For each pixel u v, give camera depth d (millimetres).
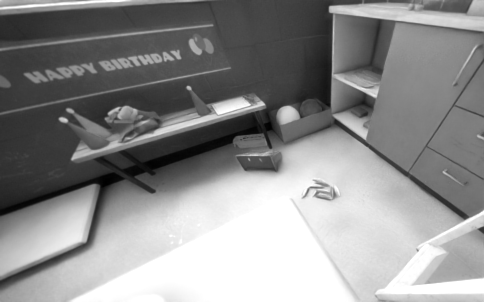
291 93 1530
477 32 567
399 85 893
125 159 1188
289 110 1419
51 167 1005
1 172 907
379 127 1159
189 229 998
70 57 783
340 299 157
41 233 914
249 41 1110
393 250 901
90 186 1134
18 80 748
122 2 751
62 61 778
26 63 730
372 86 1124
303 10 1150
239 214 1059
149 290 163
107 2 731
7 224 953
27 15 660
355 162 1353
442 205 1079
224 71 1149
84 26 748
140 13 807
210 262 180
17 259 824
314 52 1387
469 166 792
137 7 790
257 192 1171
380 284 800
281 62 1305
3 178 926
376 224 1001
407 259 871
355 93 1608
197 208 1093
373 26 1234
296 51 1308
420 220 1013
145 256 899
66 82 825
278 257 182
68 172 1065
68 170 1058
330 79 1649
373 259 873
